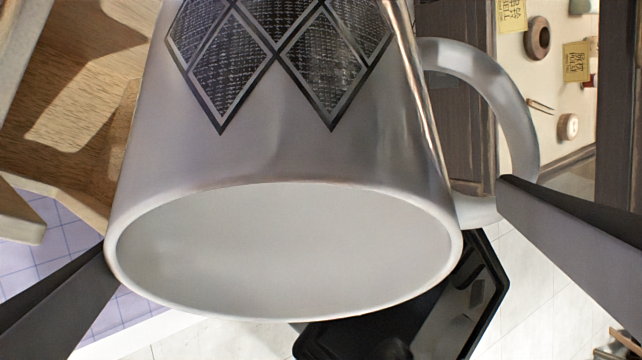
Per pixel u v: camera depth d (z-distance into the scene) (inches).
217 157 3.28
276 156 3.22
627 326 2.90
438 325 64.48
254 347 63.27
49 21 13.50
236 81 3.64
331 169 3.22
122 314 19.47
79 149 17.22
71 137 17.00
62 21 13.03
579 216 3.40
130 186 3.64
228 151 3.28
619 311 2.96
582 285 3.37
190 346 57.36
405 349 61.06
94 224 12.01
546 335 118.52
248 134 3.34
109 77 17.54
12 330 2.98
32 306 3.31
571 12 40.56
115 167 15.88
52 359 3.33
